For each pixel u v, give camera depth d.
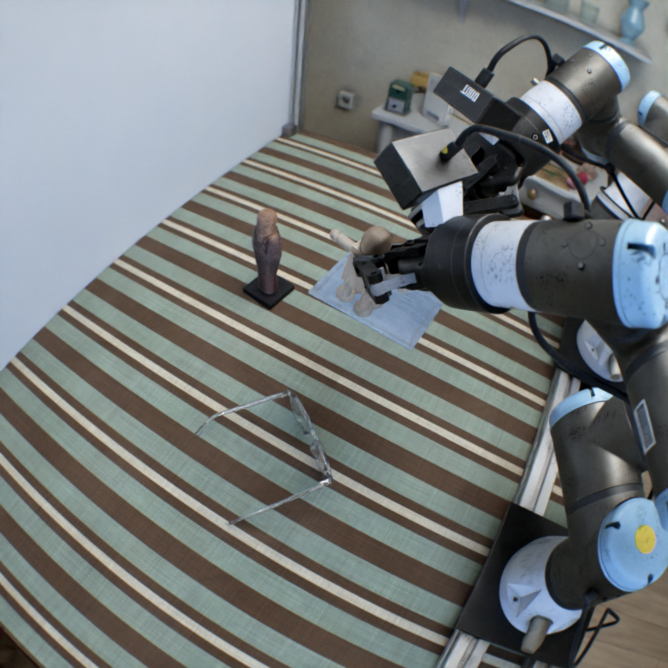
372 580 0.536
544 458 0.603
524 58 1.463
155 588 0.507
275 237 0.690
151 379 0.688
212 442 0.636
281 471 0.618
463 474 0.629
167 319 0.758
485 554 0.558
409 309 0.802
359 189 1.007
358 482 0.616
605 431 0.396
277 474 0.615
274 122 1.083
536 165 0.410
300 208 0.951
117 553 0.527
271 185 0.996
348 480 0.617
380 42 1.731
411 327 0.779
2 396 0.643
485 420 0.683
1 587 0.466
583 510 0.380
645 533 0.325
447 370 0.733
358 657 0.474
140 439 0.628
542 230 0.272
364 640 0.487
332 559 0.550
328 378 0.711
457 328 0.787
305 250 0.874
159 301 0.780
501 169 0.419
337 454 0.639
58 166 0.606
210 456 0.623
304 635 0.488
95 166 0.676
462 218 0.341
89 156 0.653
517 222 0.300
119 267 0.824
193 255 0.850
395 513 0.591
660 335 0.255
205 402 0.672
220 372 0.704
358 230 0.920
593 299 0.239
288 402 0.682
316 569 0.541
